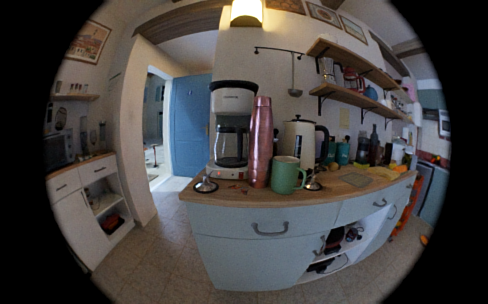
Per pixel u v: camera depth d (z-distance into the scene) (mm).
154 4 432
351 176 422
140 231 834
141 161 1052
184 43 1482
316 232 335
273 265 371
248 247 345
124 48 576
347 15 477
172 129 2274
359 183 347
